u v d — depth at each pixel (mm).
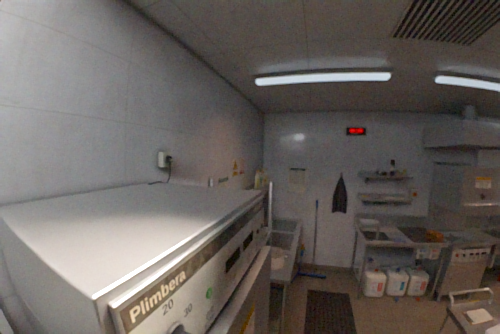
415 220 2625
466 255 1781
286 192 3241
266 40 1163
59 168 565
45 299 217
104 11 641
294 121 3145
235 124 2141
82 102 633
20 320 339
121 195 640
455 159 2411
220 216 460
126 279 200
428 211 2575
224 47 1252
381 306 2107
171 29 1014
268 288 803
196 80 1384
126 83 825
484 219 2231
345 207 2929
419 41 949
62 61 528
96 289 169
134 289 201
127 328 177
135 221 394
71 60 561
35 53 427
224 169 1911
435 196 2400
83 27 573
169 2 787
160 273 242
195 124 1407
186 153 1318
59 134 559
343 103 2542
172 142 1175
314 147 3072
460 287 1788
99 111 709
